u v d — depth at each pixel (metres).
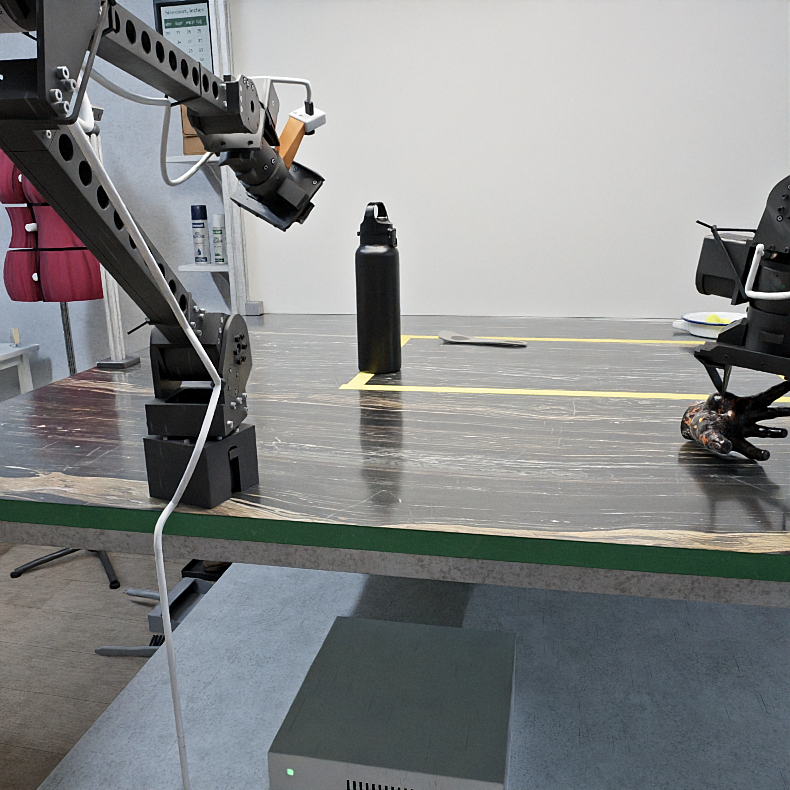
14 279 2.256
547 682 1.522
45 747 1.677
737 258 0.783
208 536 0.736
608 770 1.282
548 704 1.455
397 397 1.148
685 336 1.597
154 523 0.745
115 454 0.910
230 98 0.797
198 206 2.355
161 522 0.699
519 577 0.689
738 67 1.658
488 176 1.831
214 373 0.697
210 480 0.735
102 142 2.520
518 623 1.737
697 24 1.652
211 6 1.820
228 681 1.546
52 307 2.732
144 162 2.505
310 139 1.896
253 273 2.023
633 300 1.838
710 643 1.641
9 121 0.441
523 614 1.775
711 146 1.712
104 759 1.330
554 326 1.751
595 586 0.676
